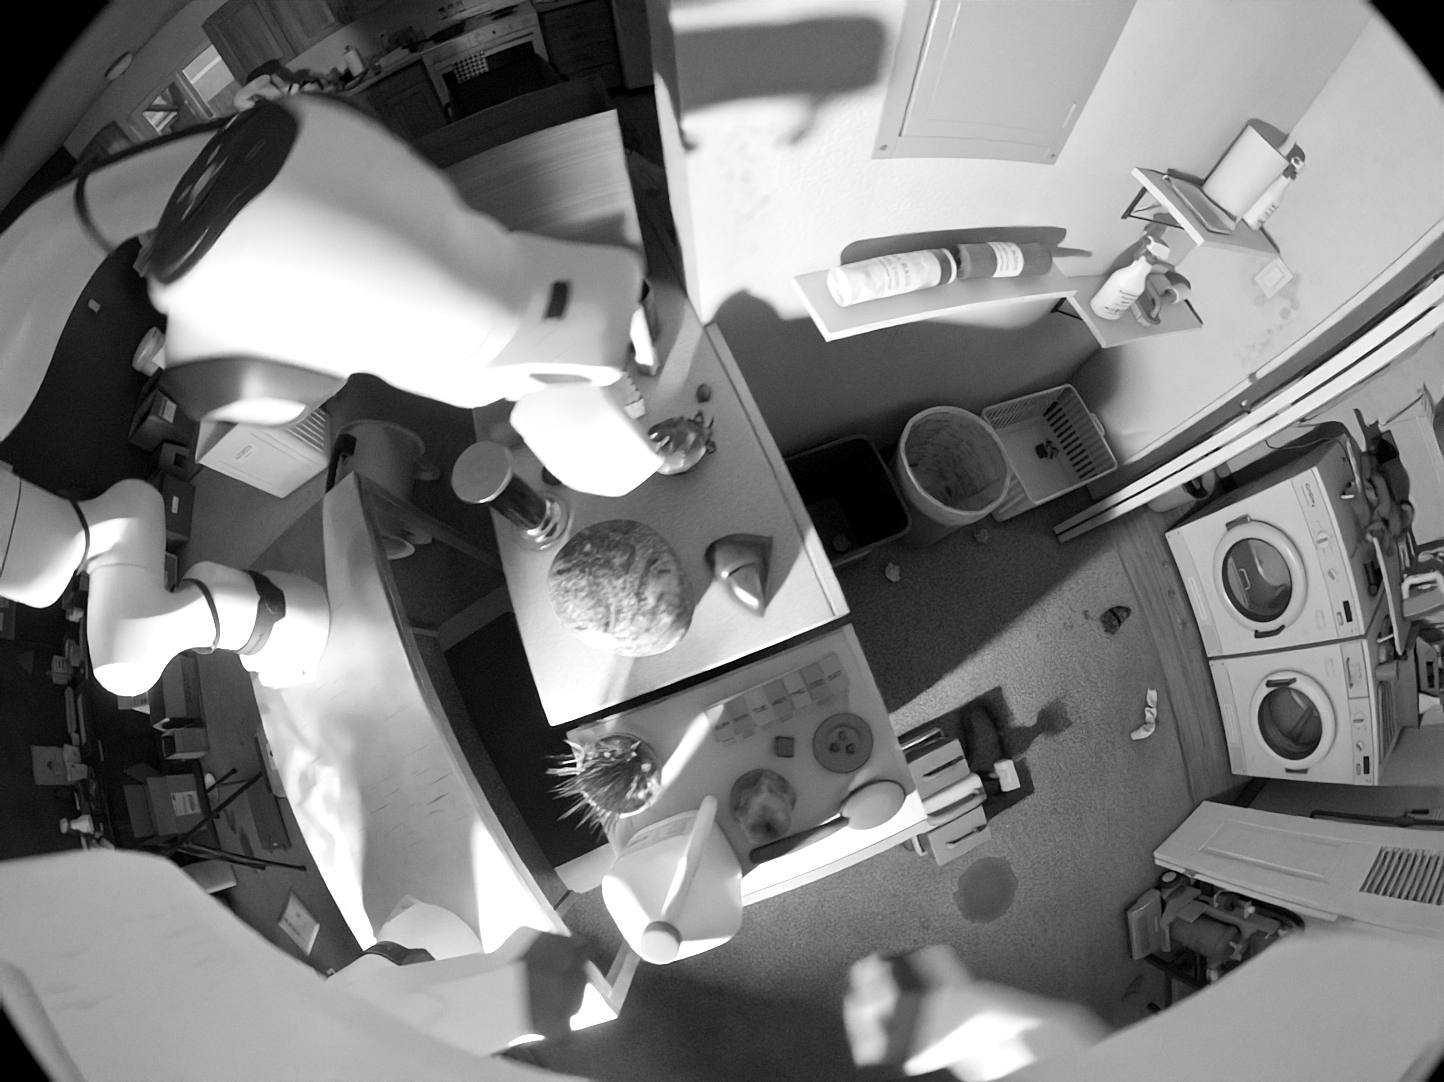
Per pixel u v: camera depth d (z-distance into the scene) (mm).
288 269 78
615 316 190
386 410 1725
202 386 102
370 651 564
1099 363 1334
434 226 115
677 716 684
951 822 1158
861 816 620
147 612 250
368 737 538
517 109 461
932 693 1482
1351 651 713
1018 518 1607
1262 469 1383
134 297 1181
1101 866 1322
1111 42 233
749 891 628
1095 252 749
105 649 190
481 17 1441
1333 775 765
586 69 1971
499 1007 52
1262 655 1152
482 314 161
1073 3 188
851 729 674
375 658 562
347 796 518
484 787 1414
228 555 1593
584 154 466
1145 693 1462
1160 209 598
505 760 1136
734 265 603
